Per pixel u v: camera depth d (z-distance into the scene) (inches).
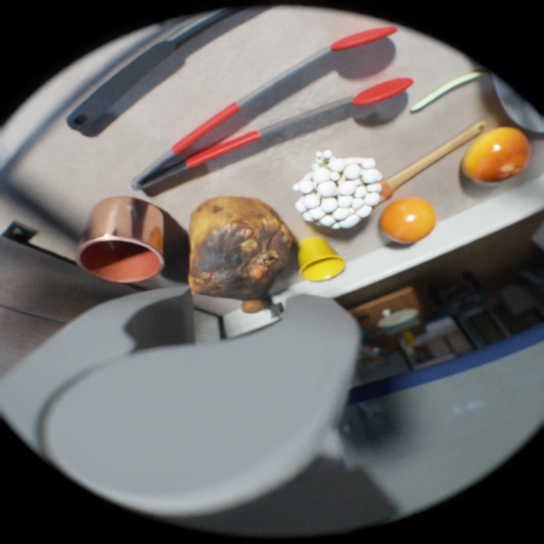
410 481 12.47
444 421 13.93
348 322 3.50
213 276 13.02
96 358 2.35
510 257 109.27
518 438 12.26
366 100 9.37
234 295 14.72
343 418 16.10
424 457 12.98
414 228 14.24
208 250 11.66
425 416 14.29
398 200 14.94
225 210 12.02
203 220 11.89
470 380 15.09
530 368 13.89
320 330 3.15
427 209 14.08
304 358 2.55
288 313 3.66
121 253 12.80
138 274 12.14
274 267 13.41
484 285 131.83
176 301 4.48
